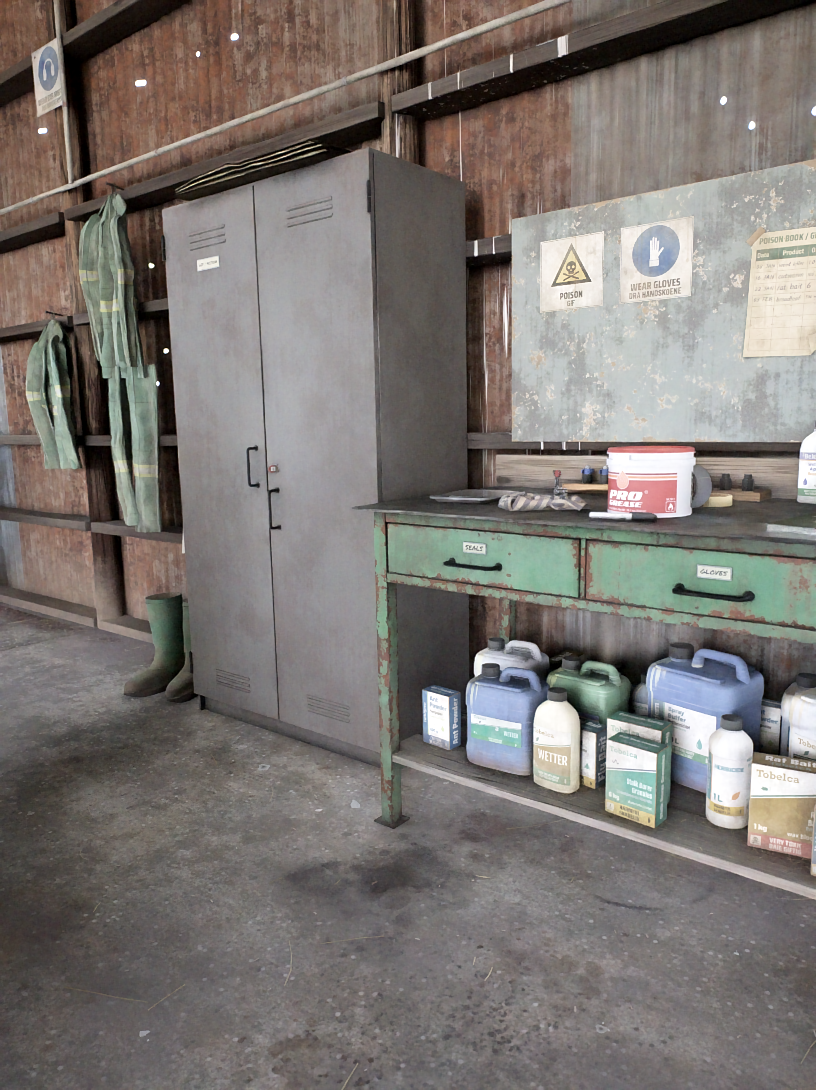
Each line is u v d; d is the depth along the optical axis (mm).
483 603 2879
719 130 2165
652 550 1590
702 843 1657
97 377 4100
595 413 2321
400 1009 1485
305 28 3032
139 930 1733
